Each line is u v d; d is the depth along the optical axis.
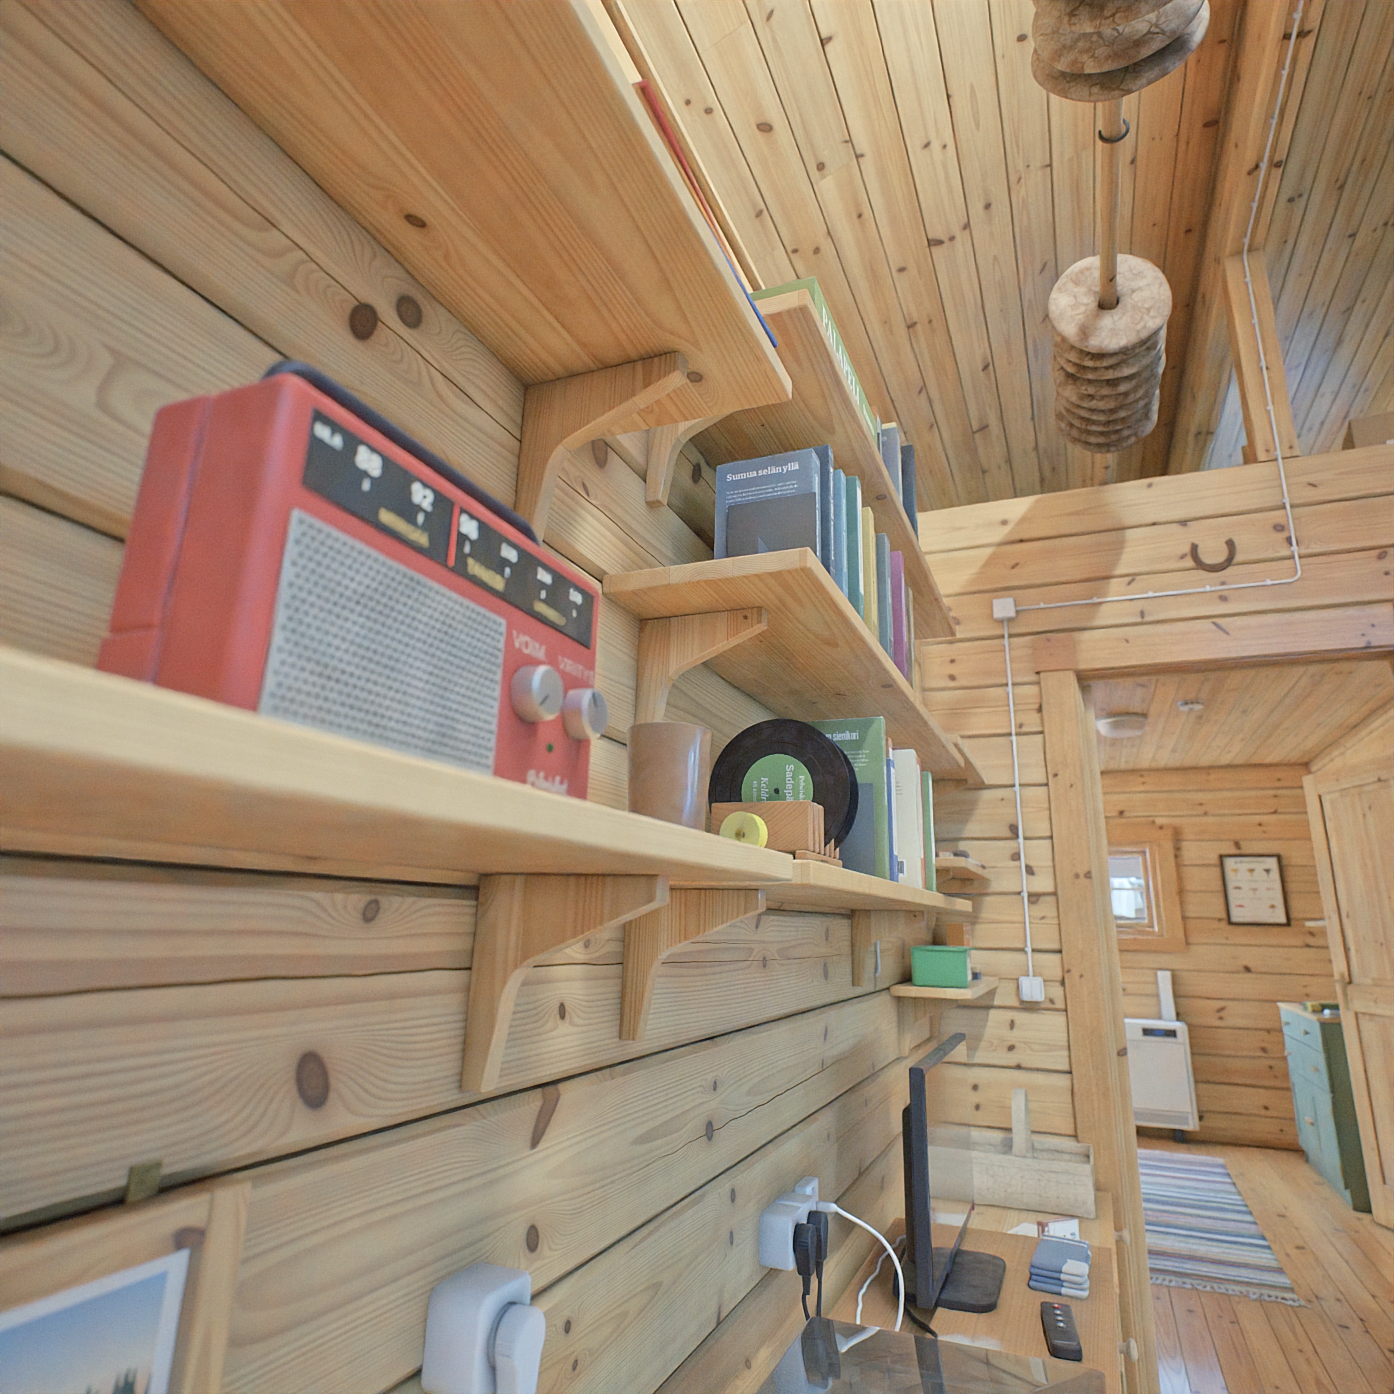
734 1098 1.169
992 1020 2.640
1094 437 2.474
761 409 1.139
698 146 2.272
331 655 0.360
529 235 0.655
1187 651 2.691
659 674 0.996
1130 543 2.856
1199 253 3.344
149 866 0.497
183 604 0.340
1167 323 3.674
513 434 0.816
